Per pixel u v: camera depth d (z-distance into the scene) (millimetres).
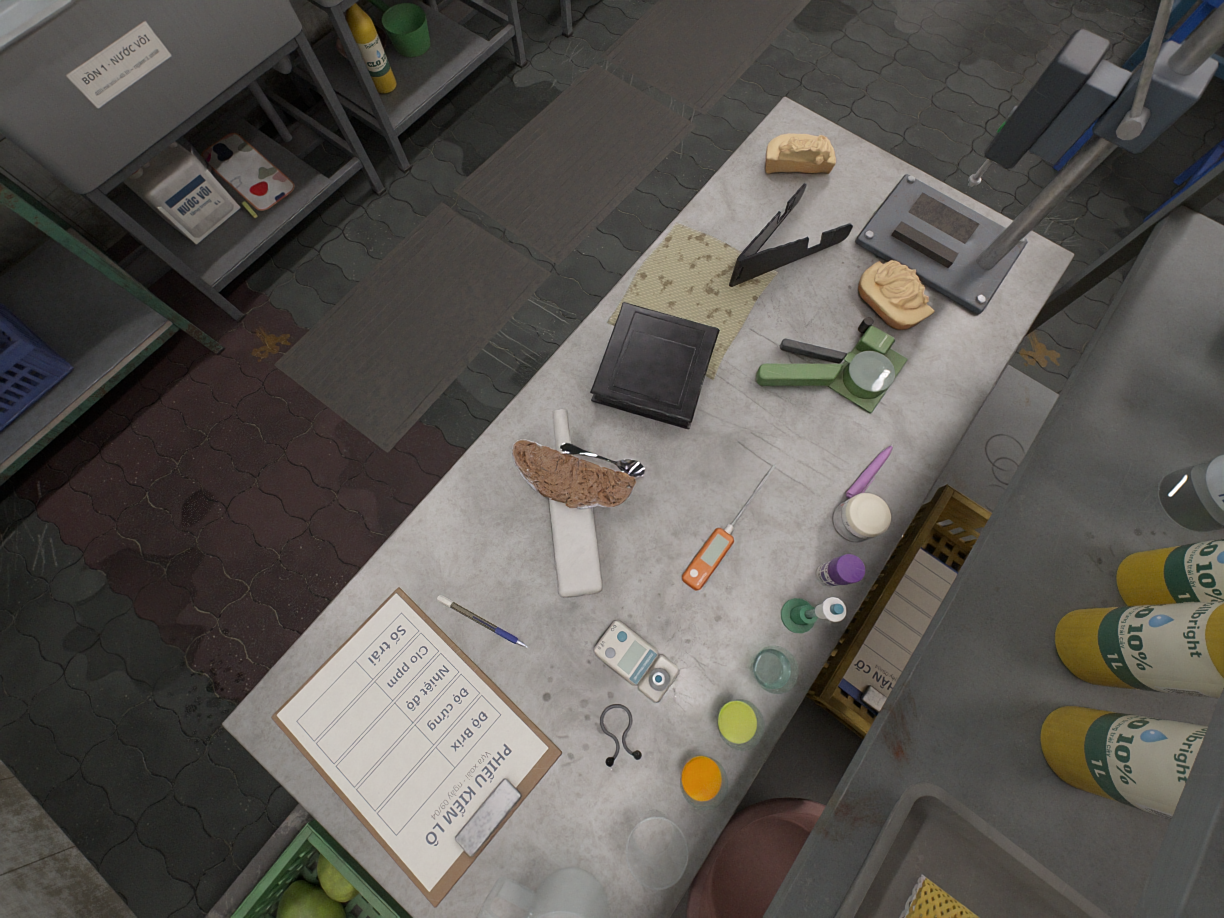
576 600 788
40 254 1677
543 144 2060
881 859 523
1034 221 832
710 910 899
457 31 2011
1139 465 696
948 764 593
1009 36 2245
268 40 1407
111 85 1214
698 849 696
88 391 1547
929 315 900
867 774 589
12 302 1626
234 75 1392
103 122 1240
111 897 1331
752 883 935
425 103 1917
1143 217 1974
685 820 706
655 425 870
